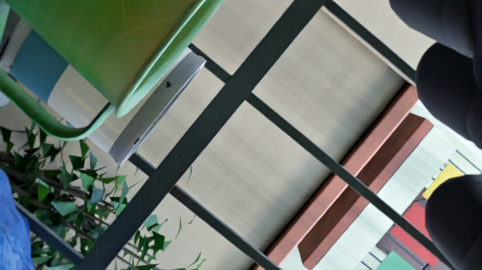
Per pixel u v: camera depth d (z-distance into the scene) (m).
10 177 2.555
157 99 0.580
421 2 0.081
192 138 0.739
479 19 0.073
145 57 0.352
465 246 0.098
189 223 2.819
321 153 0.743
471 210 0.099
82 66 0.376
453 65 0.094
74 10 0.355
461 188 0.102
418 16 0.082
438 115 0.098
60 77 0.582
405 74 0.734
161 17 0.346
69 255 0.755
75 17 0.356
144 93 0.436
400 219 0.749
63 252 0.754
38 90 0.601
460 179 0.103
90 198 2.388
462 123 0.094
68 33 0.364
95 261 0.753
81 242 2.754
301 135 0.741
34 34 0.574
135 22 0.348
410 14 0.083
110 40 0.355
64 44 0.372
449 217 0.100
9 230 0.621
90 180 2.331
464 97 0.092
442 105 0.096
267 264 0.755
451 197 0.101
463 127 0.094
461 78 0.093
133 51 0.353
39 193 2.187
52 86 0.589
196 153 0.740
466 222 0.098
